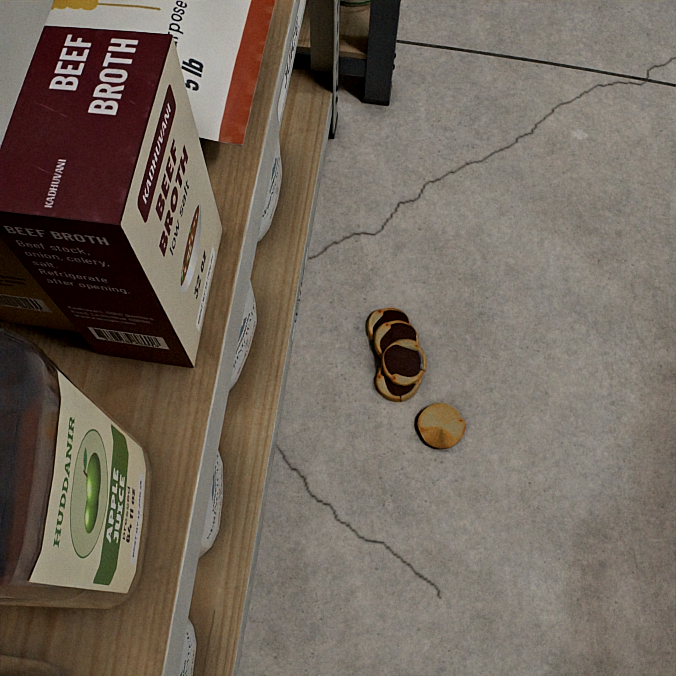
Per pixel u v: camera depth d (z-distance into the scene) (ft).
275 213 3.326
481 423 3.413
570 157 3.814
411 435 3.400
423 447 3.383
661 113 3.898
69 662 1.499
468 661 3.106
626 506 3.292
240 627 2.820
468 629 3.147
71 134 1.113
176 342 1.529
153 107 1.133
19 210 1.076
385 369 3.424
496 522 3.281
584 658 3.100
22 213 1.075
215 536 2.877
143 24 1.652
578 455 3.364
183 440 1.639
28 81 1.143
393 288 3.607
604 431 3.395
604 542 3.247
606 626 3.138
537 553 3.238
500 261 3.644
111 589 1.351
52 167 1.096
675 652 3.096
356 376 3.482
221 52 1.725
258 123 1.870
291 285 3.226
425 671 3.097
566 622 3.147
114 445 1.307
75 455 1.099
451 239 3.680
